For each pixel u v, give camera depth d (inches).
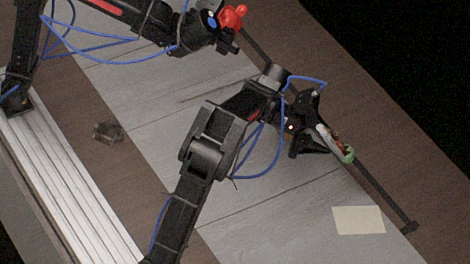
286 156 72.35
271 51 81.33
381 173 73.15
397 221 69.79
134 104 73.21
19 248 89.36
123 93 73.86
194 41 59.11
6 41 75.72
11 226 91.05
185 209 52.29
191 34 58.79
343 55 82.92
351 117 77.19
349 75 81.07
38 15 57.48
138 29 59.17
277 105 60.99
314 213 68.68
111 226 62.75
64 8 80.04
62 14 79.41
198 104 74.62
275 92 59.33
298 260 65.22
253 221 67.00
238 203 67.95
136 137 70.70
